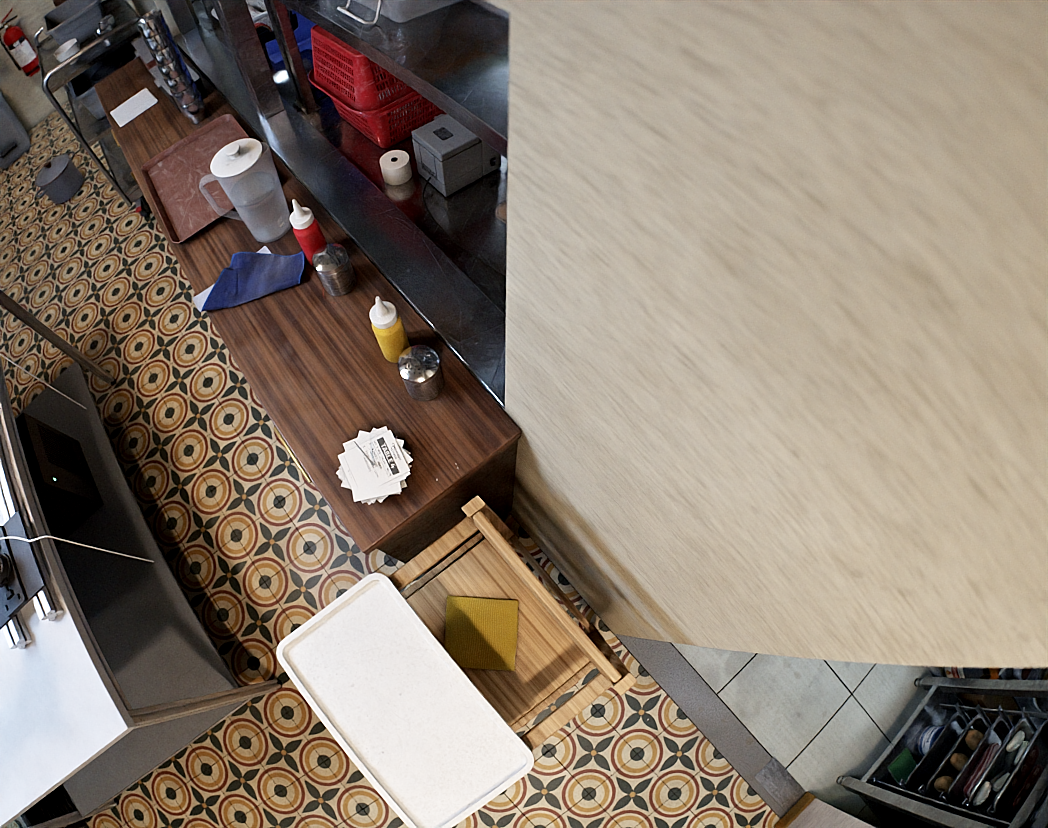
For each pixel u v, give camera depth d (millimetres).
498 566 1155
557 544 1402
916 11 117
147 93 1318
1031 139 112
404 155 1176
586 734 1521
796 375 305
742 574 553
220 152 892
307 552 1703
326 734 1505
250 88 1126
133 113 1281
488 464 1009
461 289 1023
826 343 268
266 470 1794
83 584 1416
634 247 361
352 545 1714
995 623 249
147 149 1217
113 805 1318
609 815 1429
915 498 270
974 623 268
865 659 422
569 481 905
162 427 1843
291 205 1118
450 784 812
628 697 1560
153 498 1750
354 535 876
